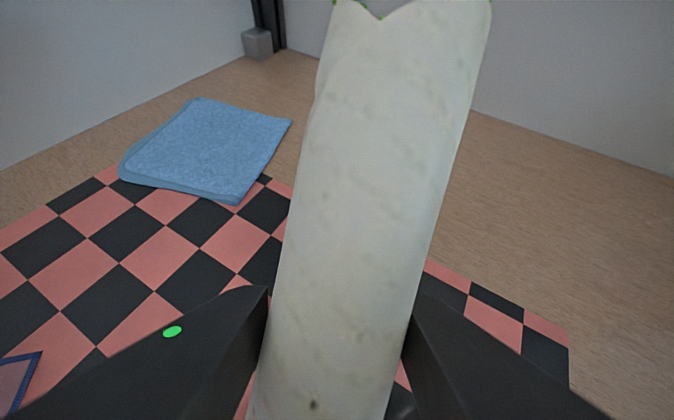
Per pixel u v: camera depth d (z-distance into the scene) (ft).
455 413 0.170
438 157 0.220
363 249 0.211
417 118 0.205
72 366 0.504
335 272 0.215
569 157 1.043
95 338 0.536
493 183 0.916
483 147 1.044
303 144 0.261
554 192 0.909
